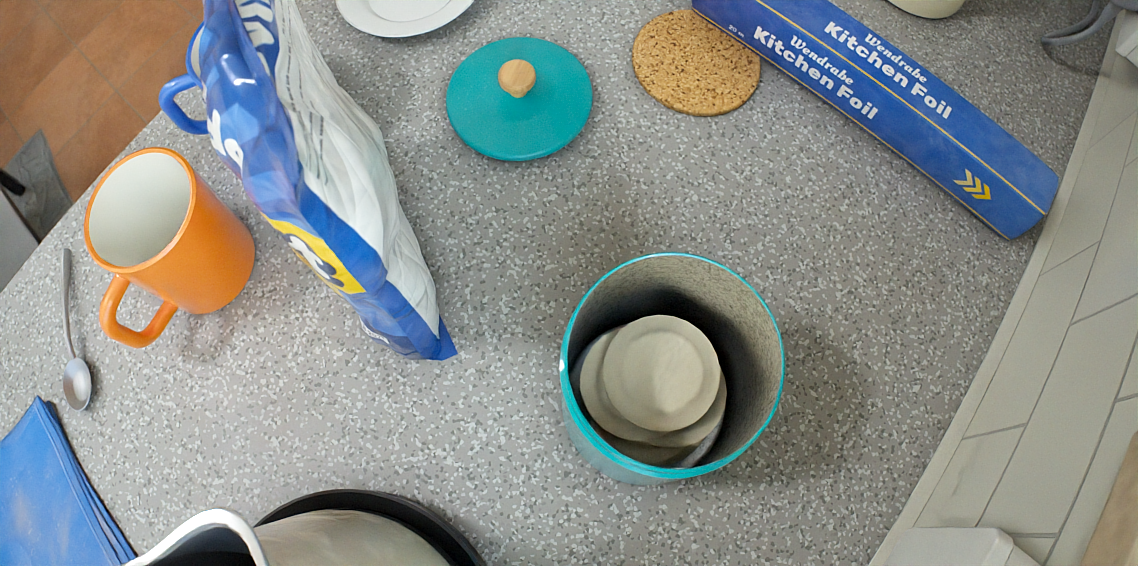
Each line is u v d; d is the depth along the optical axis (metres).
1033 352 0.383
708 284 0.338
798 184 0.465
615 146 0.471
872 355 0.425
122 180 0.363
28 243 1.152
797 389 0.417
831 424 0.410
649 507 0.391
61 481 0.371
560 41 0.501
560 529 0.385
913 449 0.405
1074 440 0.280
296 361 0.414
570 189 0.459
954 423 0.409
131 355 0.410
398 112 0.476
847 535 0.386
